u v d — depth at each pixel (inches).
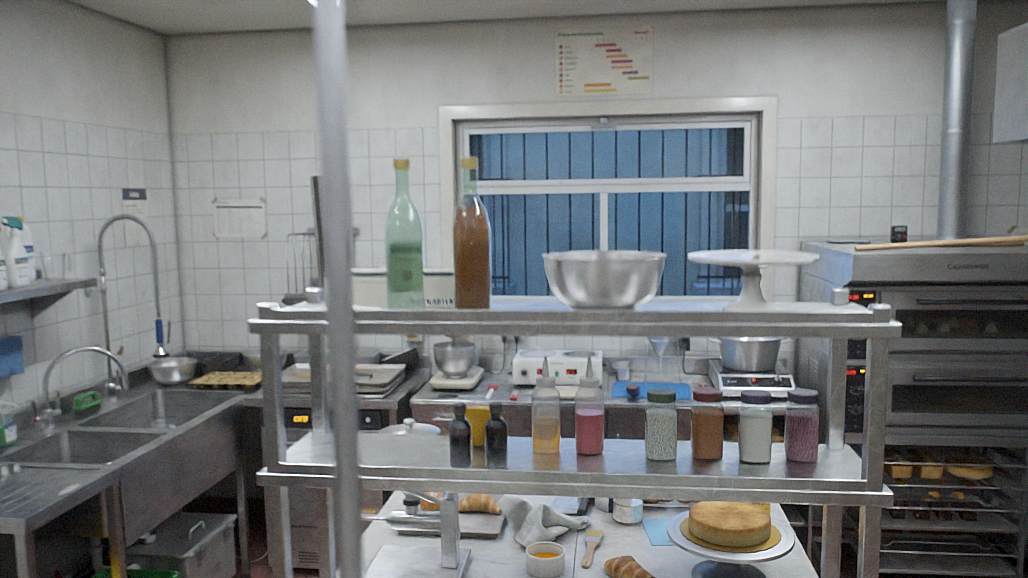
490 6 149.57
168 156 171.91
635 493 56.45
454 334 56.78
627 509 88.06
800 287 158.26
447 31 162.57
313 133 168.64
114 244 153.32
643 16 157.25
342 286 23.54
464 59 162.80
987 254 121.31
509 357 167.81
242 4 144.83
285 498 60.83
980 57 150.19
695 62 157.02
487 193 168.72
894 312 129.01
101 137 149.22
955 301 125.33
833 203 156.72
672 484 56.03
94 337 147.27
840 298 62.29
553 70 160.76
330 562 70.70
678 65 157.51
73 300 141.46
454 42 162.65
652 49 157.70
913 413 130.53
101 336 149.29
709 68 156.82
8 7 126.01
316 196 156.40
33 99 131.65
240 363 176.32
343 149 23.21
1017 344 127.13
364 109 166.73
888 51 152.18
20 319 128.70
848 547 160.71
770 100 155.66
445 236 167.32
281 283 173.61
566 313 55.55
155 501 119.59
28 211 130.43
